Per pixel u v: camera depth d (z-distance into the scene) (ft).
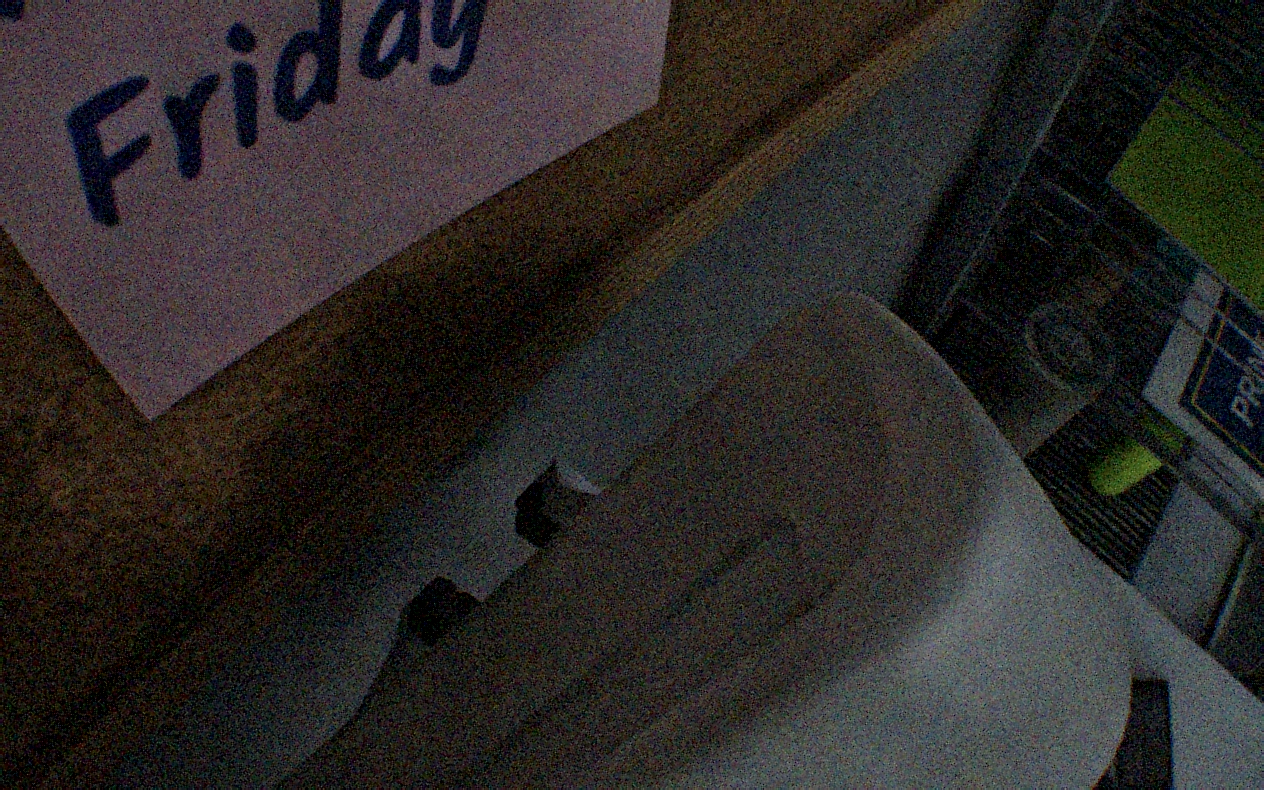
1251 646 3.935
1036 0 1.232
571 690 0.297
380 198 0.307
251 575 0.394
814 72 0.588
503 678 0.335
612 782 0.189
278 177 0.256
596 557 0.351
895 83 0.894
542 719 0.301
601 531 0.365
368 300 0.358
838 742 0.173
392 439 0.438
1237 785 1.147
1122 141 4.646
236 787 0.705
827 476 0.265
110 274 0.218
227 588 0.388
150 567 0.336
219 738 0.600
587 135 0.395
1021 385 2.317
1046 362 2.052
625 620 0.300
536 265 0.461
